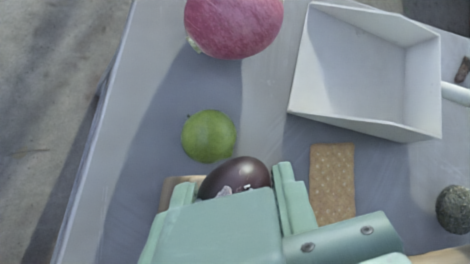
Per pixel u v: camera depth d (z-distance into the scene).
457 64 0.672
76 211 0.290
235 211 0.106
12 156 0.789
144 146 0.333
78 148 0.861
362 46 0.538
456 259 0.453
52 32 0.908
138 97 0.344
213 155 0.329
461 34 2.022
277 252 0.089
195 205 0.110
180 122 0.358
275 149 0.407
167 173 0.337
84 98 0.901
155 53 0.366
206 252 0.090
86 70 0.923
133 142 0.329
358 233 0.125
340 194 0.432
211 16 0.336
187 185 0.186
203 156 0.327
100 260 0.289
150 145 0.336
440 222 0.493
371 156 0.483
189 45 0.389
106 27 0.983
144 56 0.359
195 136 0.327
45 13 0.912
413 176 0.515
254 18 0.347
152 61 0.362
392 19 0.515
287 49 0.462
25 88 0.841
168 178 0.323
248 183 0.180
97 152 0.311
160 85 0.359
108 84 0.339
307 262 0.113
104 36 0.973
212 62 0.398
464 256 0.464
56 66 0.889
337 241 0.122
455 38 0.698
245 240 0.093
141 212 0.315
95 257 0.288
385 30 0.547
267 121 0.413
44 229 0.781
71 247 0.282
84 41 0.942
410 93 0.546
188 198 0.175
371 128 0.458
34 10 0.901
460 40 0.706
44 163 0.817
